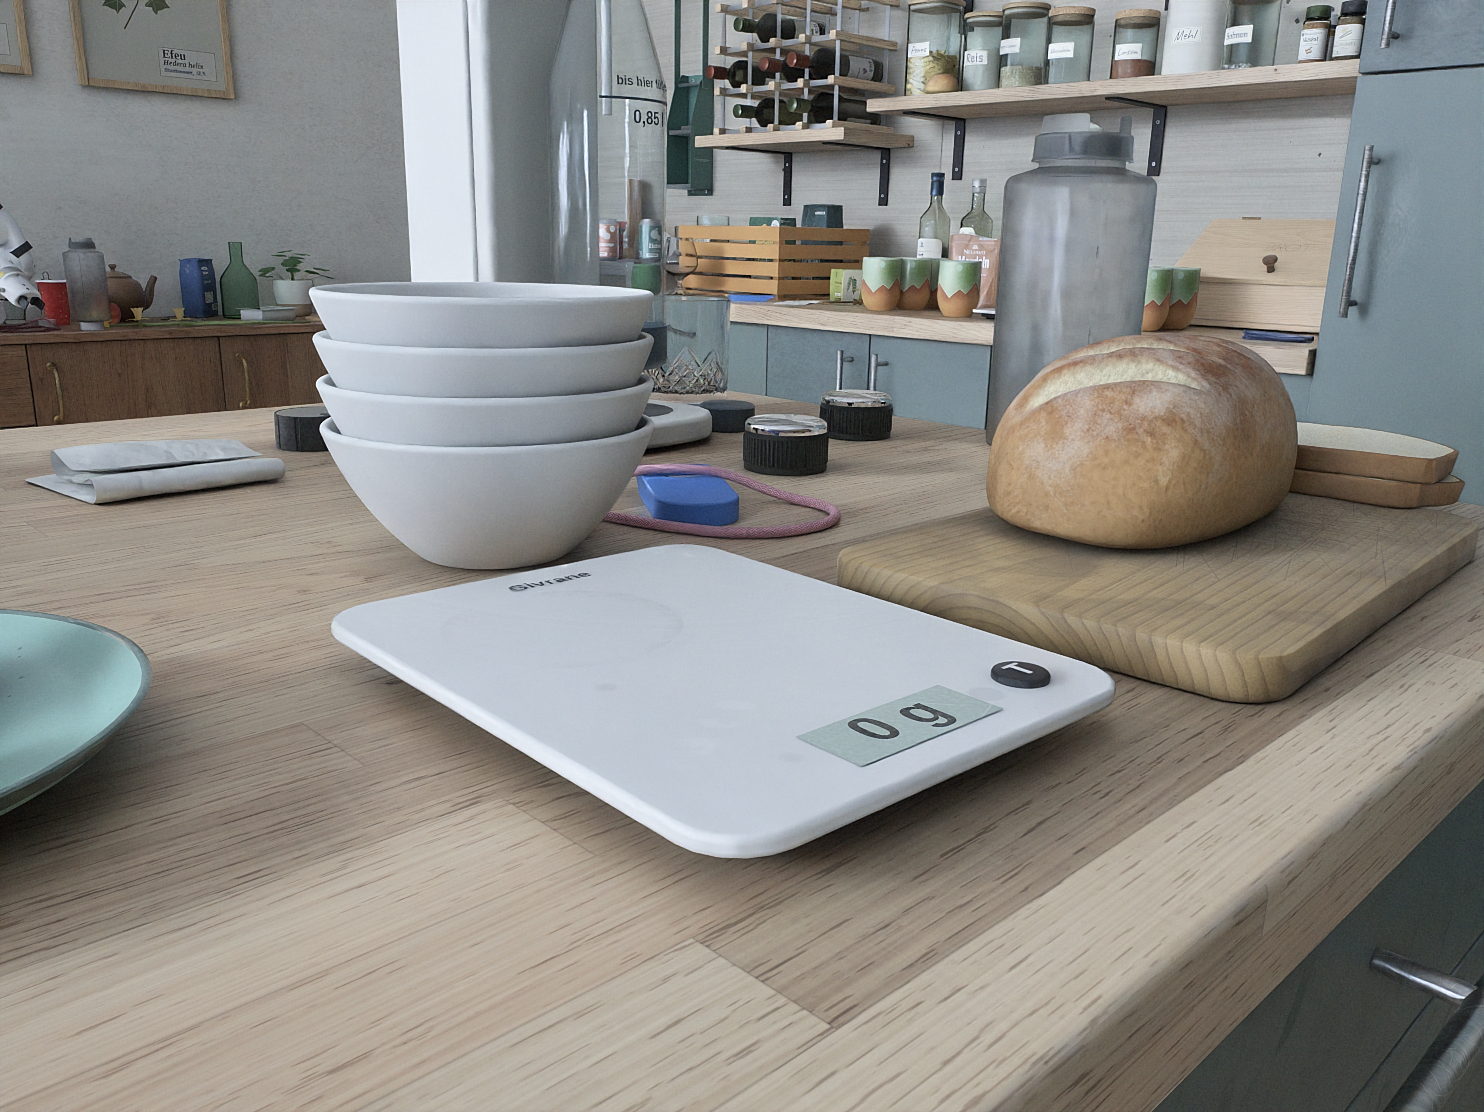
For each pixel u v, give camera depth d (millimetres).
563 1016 230
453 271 863
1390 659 442
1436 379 1703
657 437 815
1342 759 354
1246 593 458
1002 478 531
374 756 342
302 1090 209
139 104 3222
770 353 2670
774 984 242
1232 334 2062
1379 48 1681
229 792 318
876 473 770
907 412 2422
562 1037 224
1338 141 2290
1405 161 1683
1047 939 259
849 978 244
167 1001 232
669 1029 227
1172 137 2519
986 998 239
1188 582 471
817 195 3244
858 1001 237
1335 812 321
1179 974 255
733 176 3458
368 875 279
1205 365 523
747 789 286
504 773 333
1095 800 325
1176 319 2124
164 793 317
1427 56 1641
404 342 472
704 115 3448
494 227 832
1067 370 529
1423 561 513
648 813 276
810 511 659
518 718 325
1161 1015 253
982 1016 233
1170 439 496
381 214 3765
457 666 363
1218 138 2451
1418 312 1704
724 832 266
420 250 881
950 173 2928
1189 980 260
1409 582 494
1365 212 1731
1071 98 2421
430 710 375
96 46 3112
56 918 259
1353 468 627
